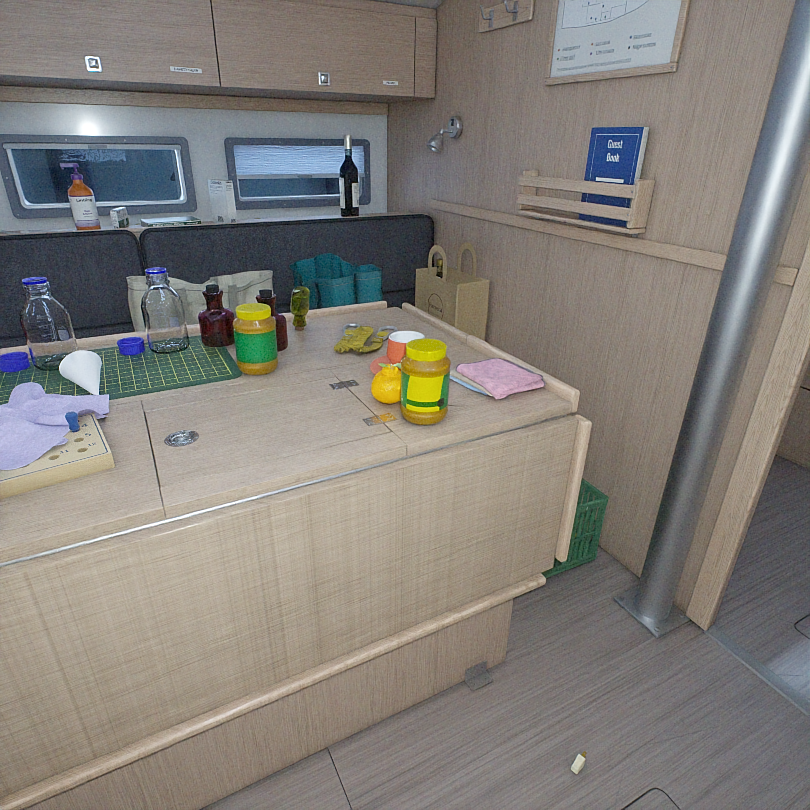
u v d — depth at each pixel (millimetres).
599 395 1608
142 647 756
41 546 659
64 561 656
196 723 845
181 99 2018
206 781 1014
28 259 1625
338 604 903
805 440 2130
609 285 1497
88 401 944
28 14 1454
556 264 1661
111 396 1007
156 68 1627
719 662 1349
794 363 1102
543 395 1042
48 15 1473
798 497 1985
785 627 1450
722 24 1112
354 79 1897
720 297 1111
